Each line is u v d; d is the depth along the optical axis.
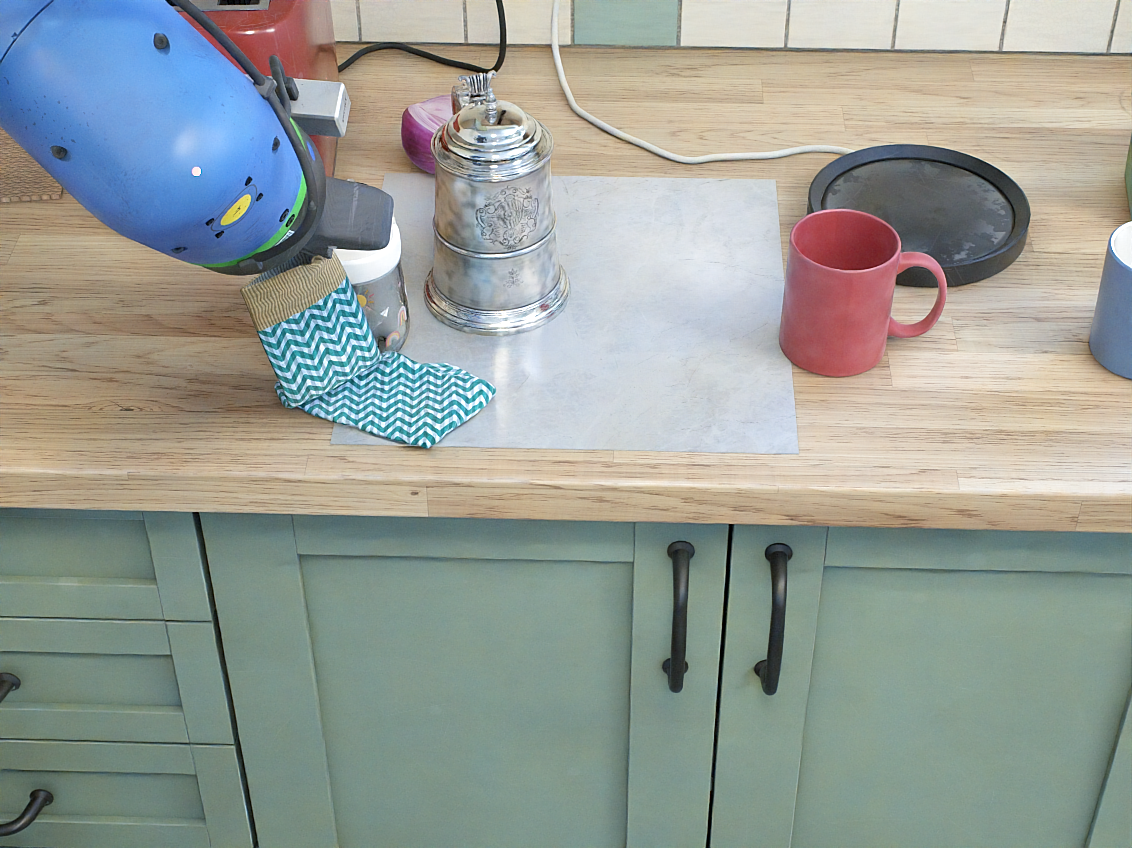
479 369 1.417
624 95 1.722
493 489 1.330
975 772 1.579
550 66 1.763
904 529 1.391
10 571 1.467
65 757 1.600
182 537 1.424
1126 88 1.728
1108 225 1.560
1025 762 1.569
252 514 1.406
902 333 1.422
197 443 1.355
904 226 1.532
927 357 1.427
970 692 1.515
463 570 1.447
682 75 1.749
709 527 1.397
